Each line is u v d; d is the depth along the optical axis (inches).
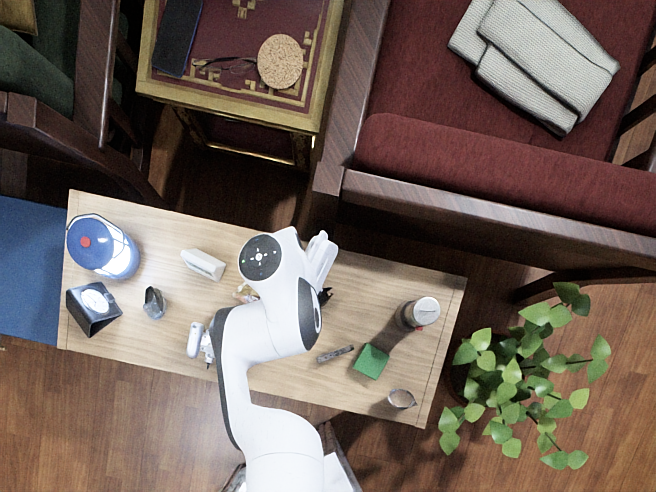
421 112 47.68
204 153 62.86
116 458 75.91
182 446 74.93
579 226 34.65
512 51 45.10
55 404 74.11
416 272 43.15
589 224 34.62
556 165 34.69
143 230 43.26
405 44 46.30
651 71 59.87
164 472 76.15
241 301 44.45
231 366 31.71
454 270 66.72
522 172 34.86
